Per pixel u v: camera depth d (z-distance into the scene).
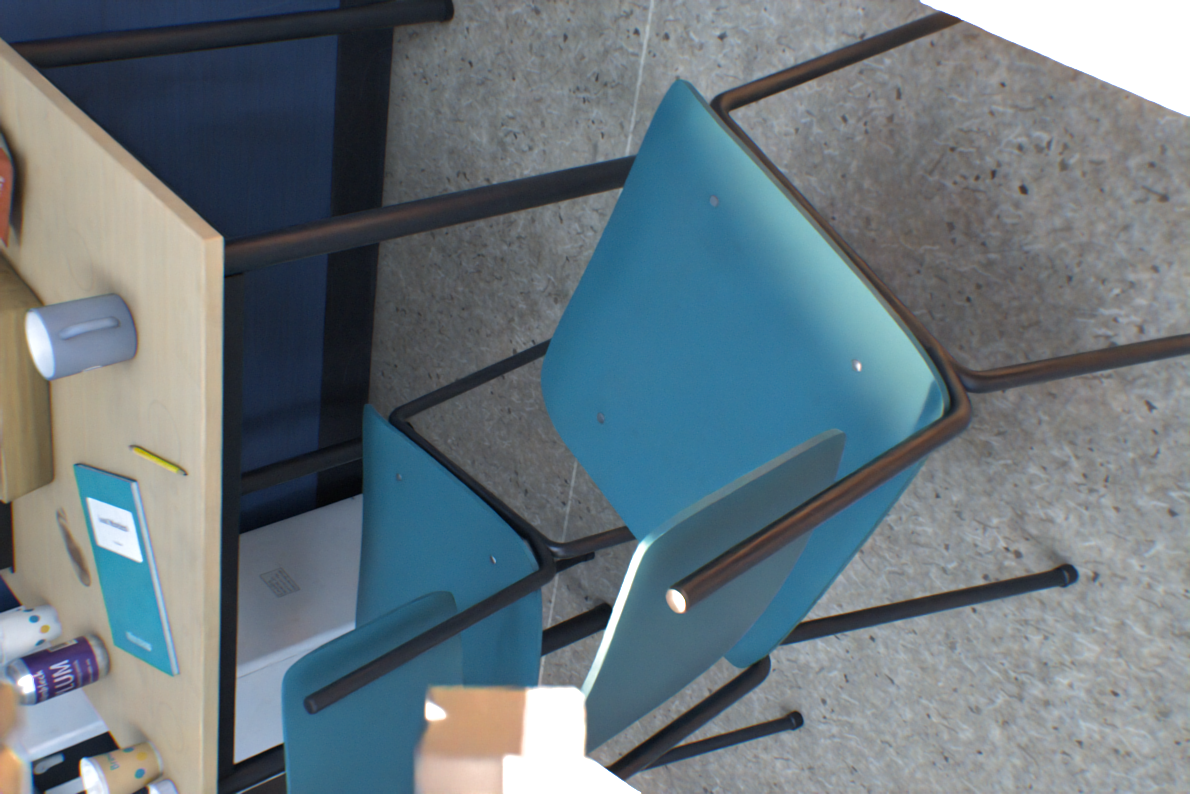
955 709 1.878
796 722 2.100
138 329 1.685
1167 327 1.520
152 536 1.819
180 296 1.570
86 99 2.212
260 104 2.400
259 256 1.599
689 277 1.375
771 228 1.269
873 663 1.970
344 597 2.651
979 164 1.645
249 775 2.033
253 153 2.438
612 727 1.199
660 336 1.430
